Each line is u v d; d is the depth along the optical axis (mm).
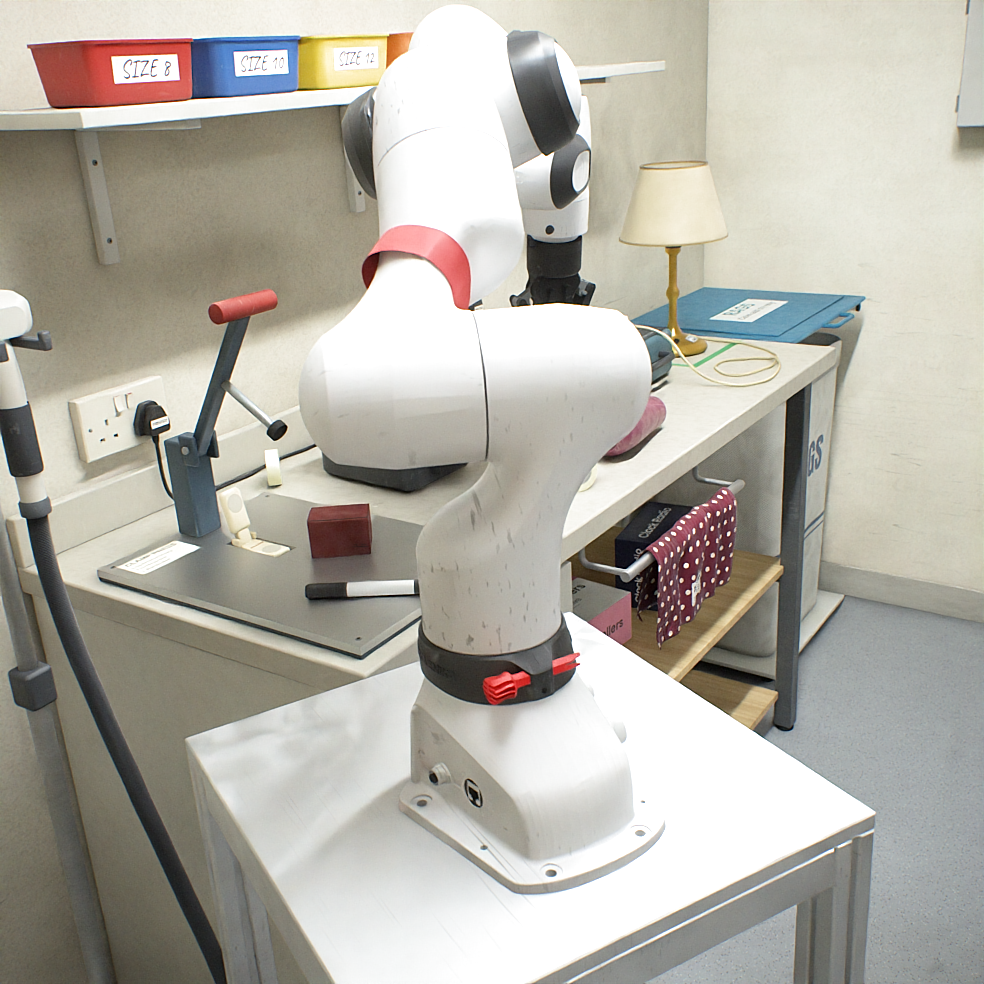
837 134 2846
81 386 1548
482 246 836
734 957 1995
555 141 992
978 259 2761
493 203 837
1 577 1325
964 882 2139
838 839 859
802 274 3014
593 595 2179
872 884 2145
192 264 1671
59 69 1309
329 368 774
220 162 1684
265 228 1778
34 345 1183
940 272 2819
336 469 1737
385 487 1703
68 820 1454
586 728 854
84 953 1528
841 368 3040
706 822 872
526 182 1364
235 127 1697
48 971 1670
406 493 1673
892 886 2138
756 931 2049
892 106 2755
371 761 975
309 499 1675
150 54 1340
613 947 766
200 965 1606
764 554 2751
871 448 3068
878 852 2227
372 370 769
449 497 1647
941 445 2960
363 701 1067
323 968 758
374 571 1383
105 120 1233
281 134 1775
